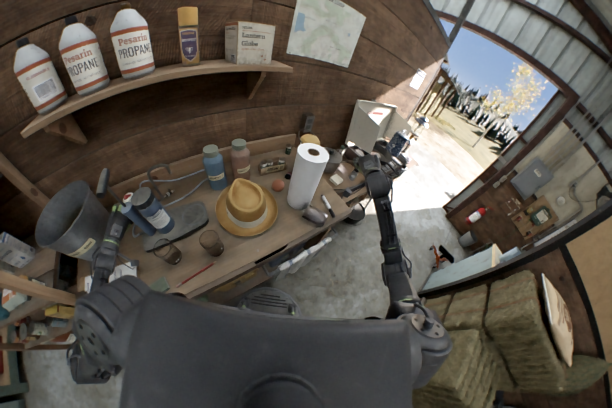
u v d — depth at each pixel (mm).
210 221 600
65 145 229
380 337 122
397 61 842
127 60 189
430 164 3700
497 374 373
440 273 1510
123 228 370
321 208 765
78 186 293
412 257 1779
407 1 447
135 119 385
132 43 169
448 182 3430
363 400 85
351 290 1409
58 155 221
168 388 62
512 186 1363
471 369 425
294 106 792
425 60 941
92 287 214
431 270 1722
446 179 3495
